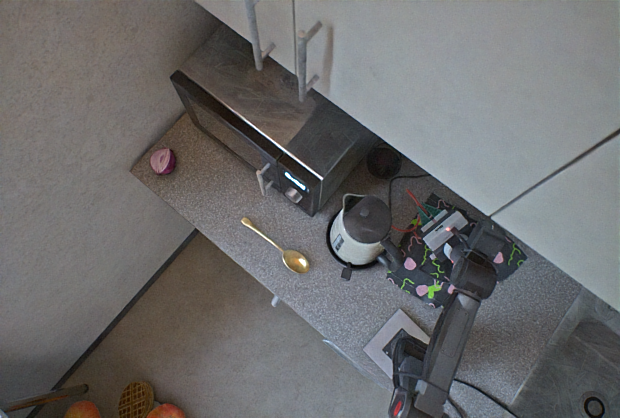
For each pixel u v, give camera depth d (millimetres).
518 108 489
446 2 441
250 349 2069
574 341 1380
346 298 1240
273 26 706
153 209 1667
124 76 1093
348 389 2028
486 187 659
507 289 1252
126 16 979
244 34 798
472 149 607
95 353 2057
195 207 1305
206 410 1997
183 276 2155
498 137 551
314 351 2070
